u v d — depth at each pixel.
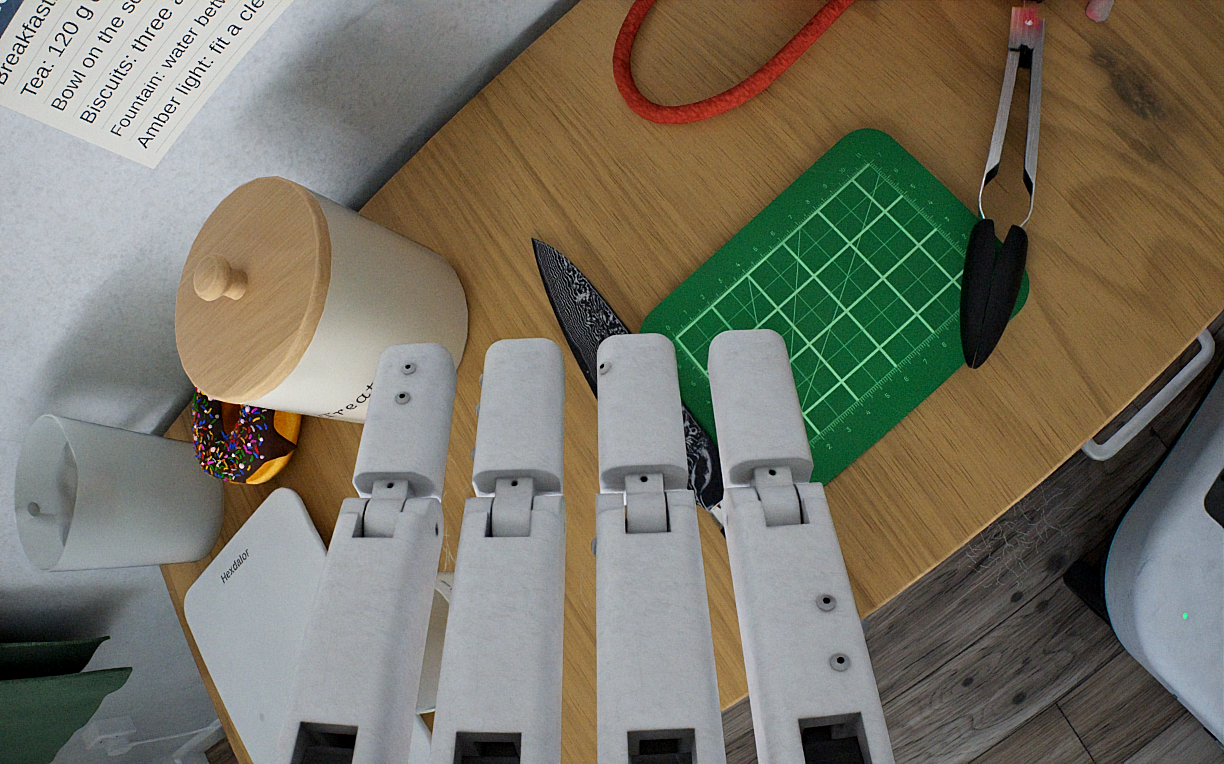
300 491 0.500
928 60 0.371
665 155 0.427
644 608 0.094
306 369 0.355
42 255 0.395
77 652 0.739
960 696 0.976
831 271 0.373
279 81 0.416
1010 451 0.325
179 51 0.355
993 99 0.353
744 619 0.097
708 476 0.377
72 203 0.384
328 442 0.495
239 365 0.354
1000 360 0.334
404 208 0.502
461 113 0.497
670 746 0.087
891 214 0.365
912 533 0.338
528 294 0.448
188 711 1.299
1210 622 0.563
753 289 0.389
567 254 0.442
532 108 0.472
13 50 0.284
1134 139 0.318
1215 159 0.297
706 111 0.411
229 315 0.364
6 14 0.267
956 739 0.964
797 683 0.083
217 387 0.359
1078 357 0.318
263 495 0.515
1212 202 0.296
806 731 0.088
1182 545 0.593
